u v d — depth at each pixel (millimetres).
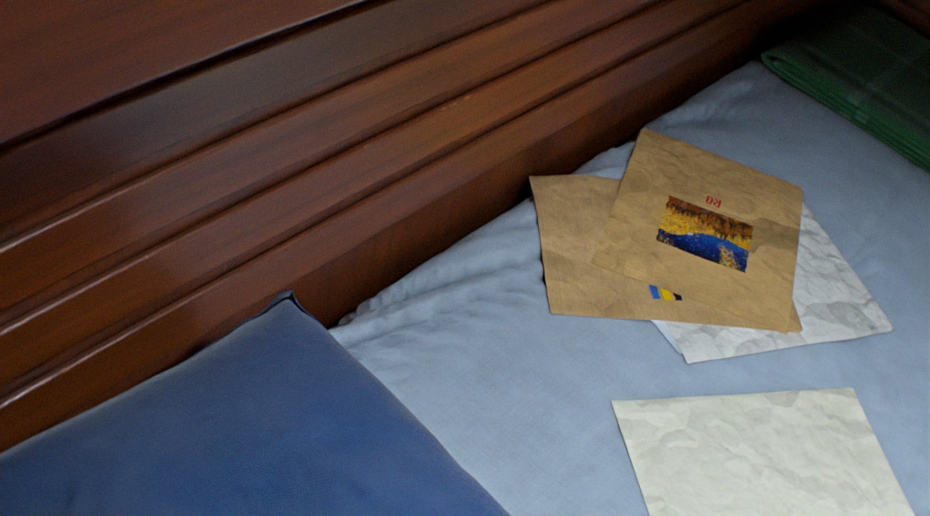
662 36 1287
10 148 574
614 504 870
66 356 739
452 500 587
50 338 701
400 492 577
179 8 376
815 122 1427
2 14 312
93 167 637
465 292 1031
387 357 952
